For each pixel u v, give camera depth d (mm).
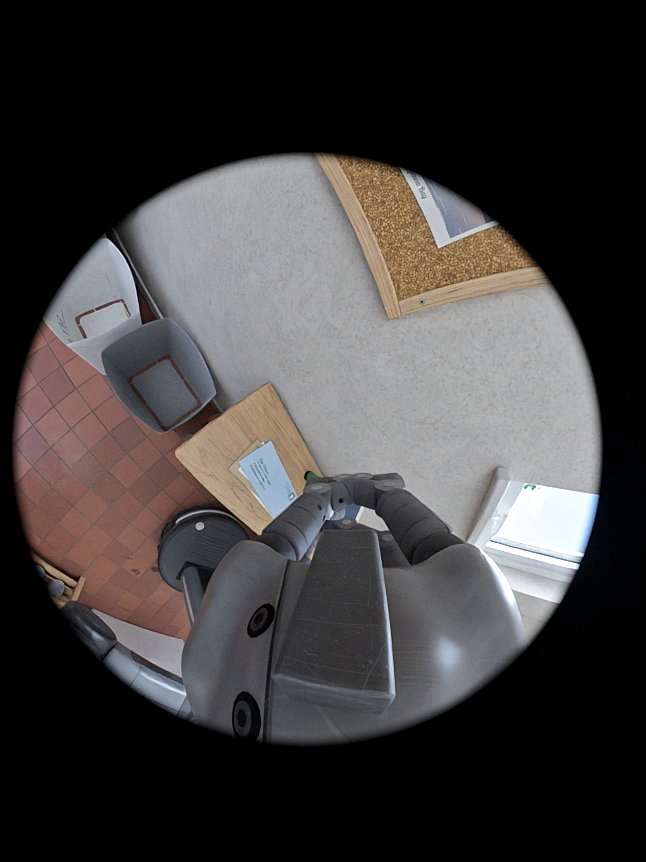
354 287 195
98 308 474
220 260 268
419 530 58
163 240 284
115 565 652
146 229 270
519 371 128
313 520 88
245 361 498
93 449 591
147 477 808
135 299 459
